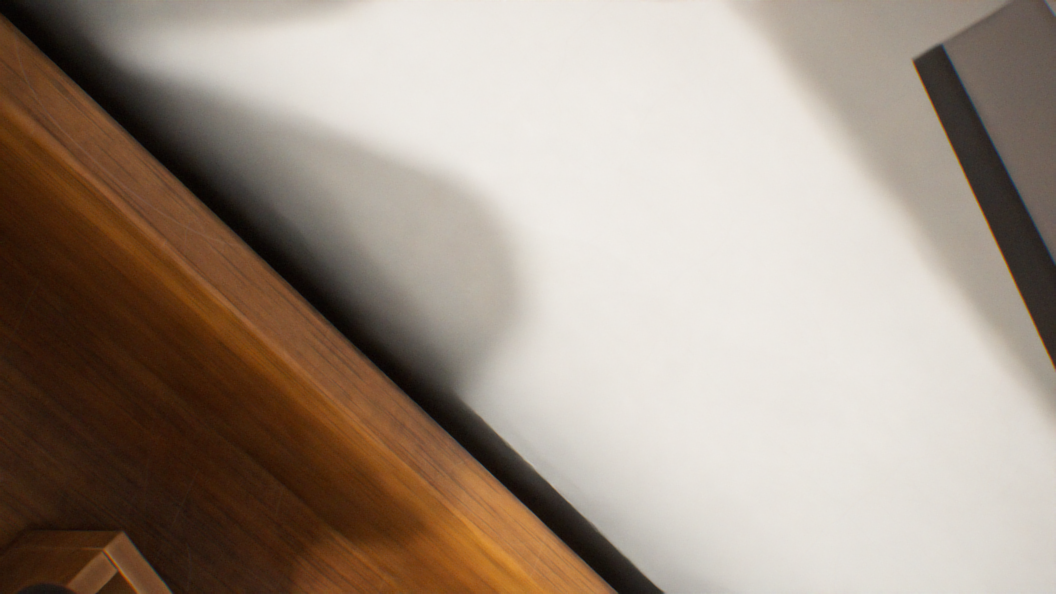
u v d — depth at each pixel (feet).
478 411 1.309
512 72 0.921
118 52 1.103
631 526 1.357
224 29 1.020
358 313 1.263
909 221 0.869
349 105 1.026
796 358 1.030
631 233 0.999
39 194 1.064
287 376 1.125
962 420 1.002
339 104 1.030
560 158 0.968
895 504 1.125
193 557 1.257
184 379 1.219
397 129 1.023
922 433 1.035
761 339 1.031
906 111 0.801
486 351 1.217
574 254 1.049
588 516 1.381
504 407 1.281
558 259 1.063
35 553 1.098
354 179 1.098
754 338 1.034
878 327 0.962
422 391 1.326
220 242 1.079
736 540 1.287
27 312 1.184
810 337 1.004
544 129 0.952
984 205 0.206
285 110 1.066
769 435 1.126
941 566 1.168
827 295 0.959
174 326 1.144
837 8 0.766
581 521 1.396
